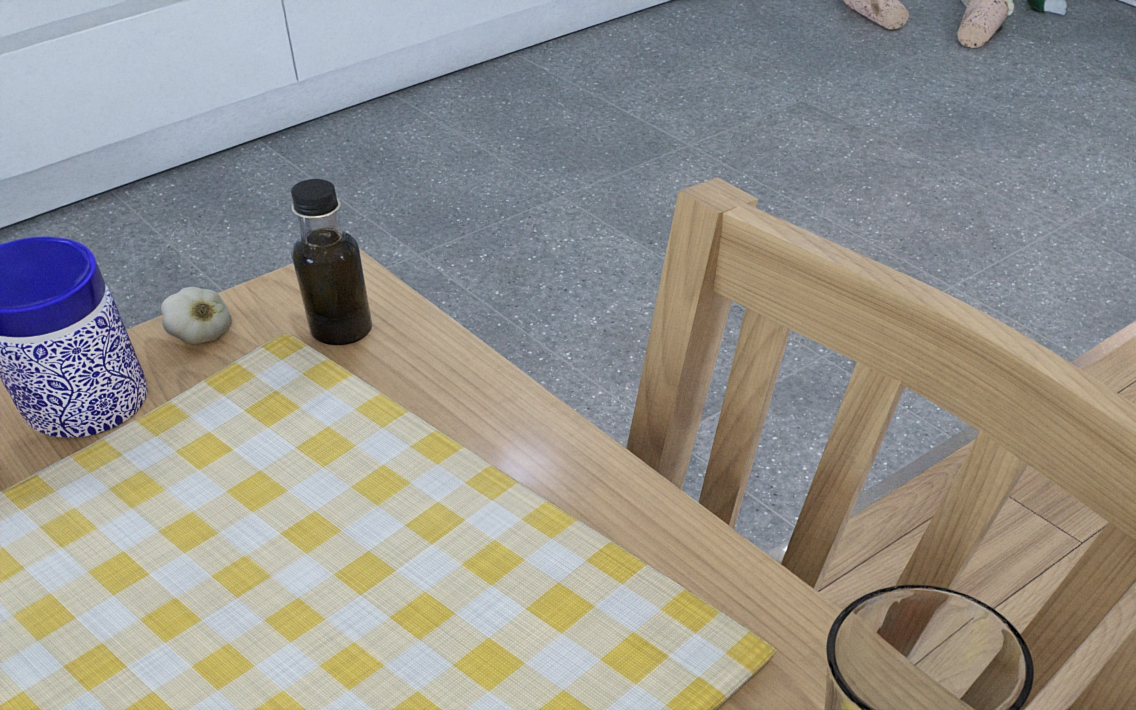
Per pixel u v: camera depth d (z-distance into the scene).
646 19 2.828
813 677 0.689
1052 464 0.678
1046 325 1.996
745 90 2.576
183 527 0.760
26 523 0.762
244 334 0.916
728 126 2.466
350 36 2.319
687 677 0.671
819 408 1.852
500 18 2.616
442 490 0.777
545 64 2.665
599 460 0.818
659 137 2.434
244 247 2.167
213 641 0.697
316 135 2.449
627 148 2.404
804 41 2.745
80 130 2.101
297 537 0.755
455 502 0.769
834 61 2.674
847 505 0.831
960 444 1.792
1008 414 0.688
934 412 1.844
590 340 1.973
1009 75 2.630
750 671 0.676
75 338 0.770
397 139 2.435
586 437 0.834
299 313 0.934
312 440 0.811
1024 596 1.583
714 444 0.912
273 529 0.759
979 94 2.568
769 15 2.844
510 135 2.443
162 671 0.681
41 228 2.217
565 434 0.836
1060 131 2.454
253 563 0.740
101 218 2.239
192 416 0.832
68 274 0.763
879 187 2.300
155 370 0.887
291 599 0.720
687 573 0.746
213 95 2.220
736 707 0.675
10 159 2.054
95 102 2.083
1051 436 0.668
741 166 2.354
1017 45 2.736
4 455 0.822
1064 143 2.420
